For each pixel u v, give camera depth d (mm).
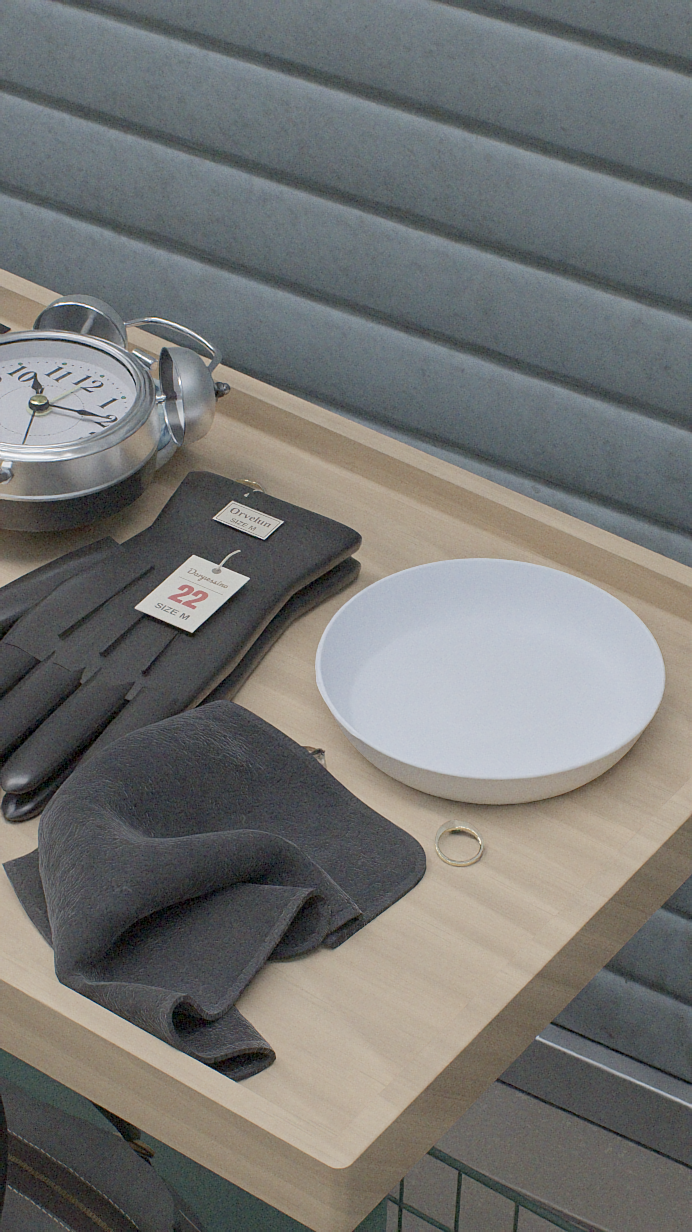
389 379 1938
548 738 1322
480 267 1853
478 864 1263
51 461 1371
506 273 1845
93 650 1322
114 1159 1686
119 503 1404
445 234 1862
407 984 1208
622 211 1775
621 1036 2152
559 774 1271
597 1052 2169
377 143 1842
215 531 1391
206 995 1183
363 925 1232
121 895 1187
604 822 1285
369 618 1366
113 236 2004
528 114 1773
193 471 1428
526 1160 2171
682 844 1264
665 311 1803
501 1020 1173
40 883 1235
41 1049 1183
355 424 1471
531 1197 2147
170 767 1256
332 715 1335
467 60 1775
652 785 1304
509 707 1337
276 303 1956
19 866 1239
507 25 1753
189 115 1909
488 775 1266
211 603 1340
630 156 1751
